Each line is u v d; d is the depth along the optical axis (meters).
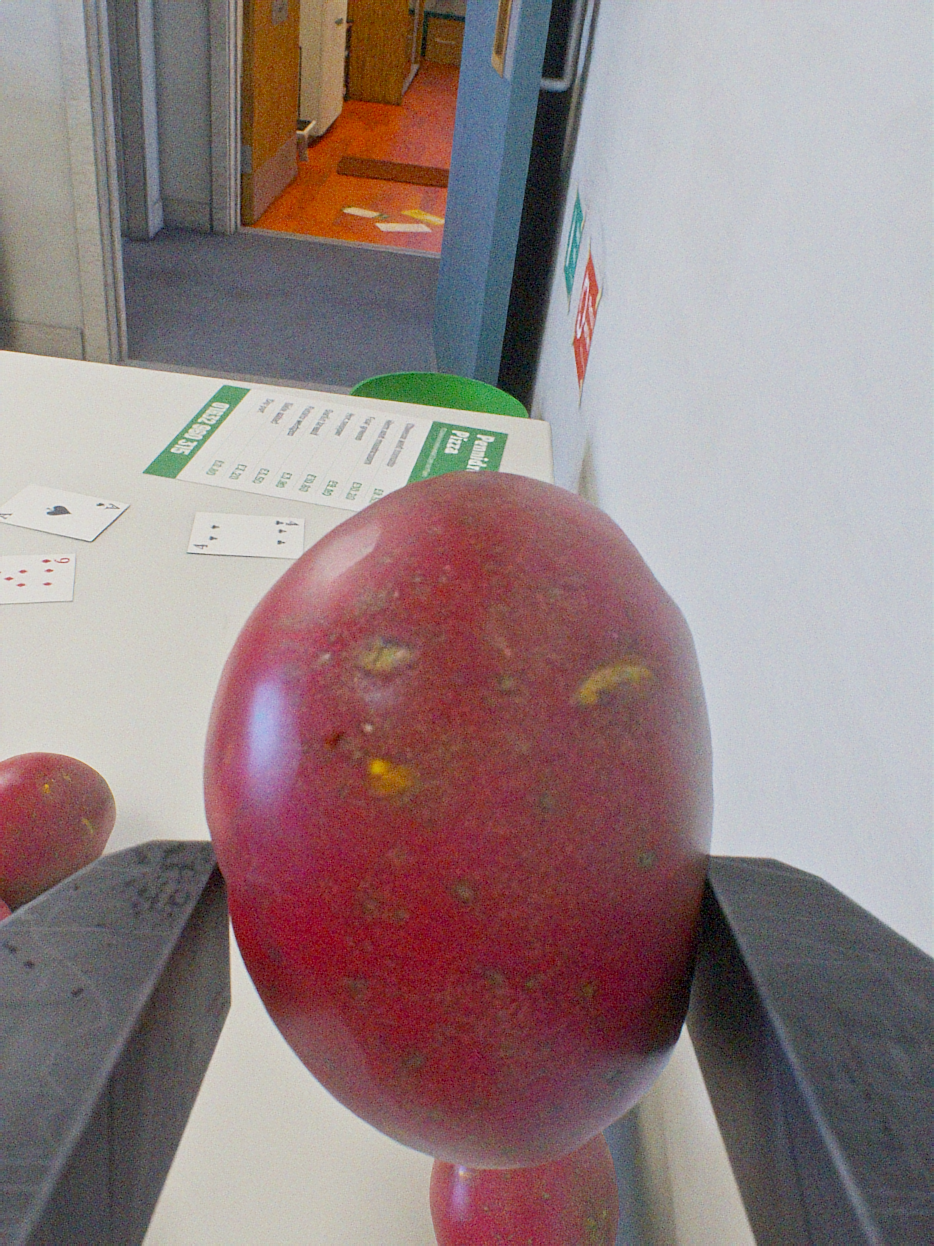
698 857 0.128
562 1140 0.122
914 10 0.369
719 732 0.498
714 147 0.667
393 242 4.248
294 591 0.127
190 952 0.123
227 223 4.027
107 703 0.657
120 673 0.682
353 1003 0.112
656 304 0.804
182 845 0.139
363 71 6.798
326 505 0.896
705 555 0.565
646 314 0.844
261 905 0.116
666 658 0.128
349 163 5.296
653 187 0.886
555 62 2.425
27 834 0.483
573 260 1.505
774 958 0.116
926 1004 0.109
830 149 0.441
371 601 0.119
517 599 0.119
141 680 0.679
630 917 0.116
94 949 0.114
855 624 0.355
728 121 0.637
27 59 2.466
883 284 0.367
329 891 0.111
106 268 2.732
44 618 0.720
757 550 0.474
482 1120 0.116
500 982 0.110
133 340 3.073
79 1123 0.089
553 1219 0.370
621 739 0.117
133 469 0.909
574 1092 0.117
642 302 0.870
